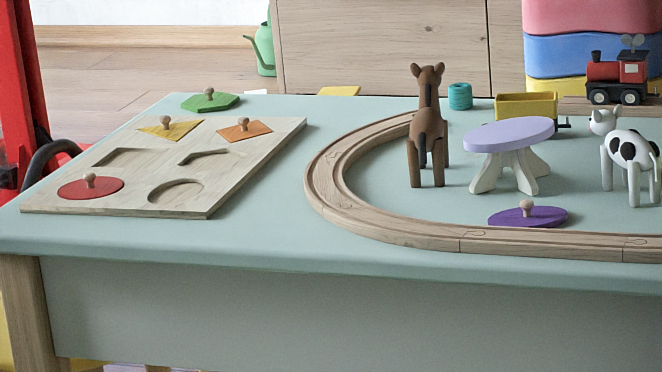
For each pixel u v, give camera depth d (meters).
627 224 1.371
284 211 1.481
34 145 2.831
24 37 2.796
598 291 1.285
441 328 1.390
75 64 4.052
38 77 2.823
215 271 1.456
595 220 1.387
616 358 1.339
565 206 1.427
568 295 1.333
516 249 1.322
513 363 1.377
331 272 1.371
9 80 2.791
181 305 1.484
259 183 1.565
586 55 2.868
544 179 1.501
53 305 1.540
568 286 1.293
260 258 1.392
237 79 3.767
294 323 1.445
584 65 2.877
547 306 1.345
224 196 1.516
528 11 2.889
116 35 4.192
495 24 3.267
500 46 3.281
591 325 1.336
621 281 1.274
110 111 3.600
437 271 1.332
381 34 3.368
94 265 1.504
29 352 1.555
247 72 3.821
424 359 1.409
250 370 1.483
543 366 1.367
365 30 3.379
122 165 1.648
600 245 1.304
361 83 3.428
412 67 1.546
